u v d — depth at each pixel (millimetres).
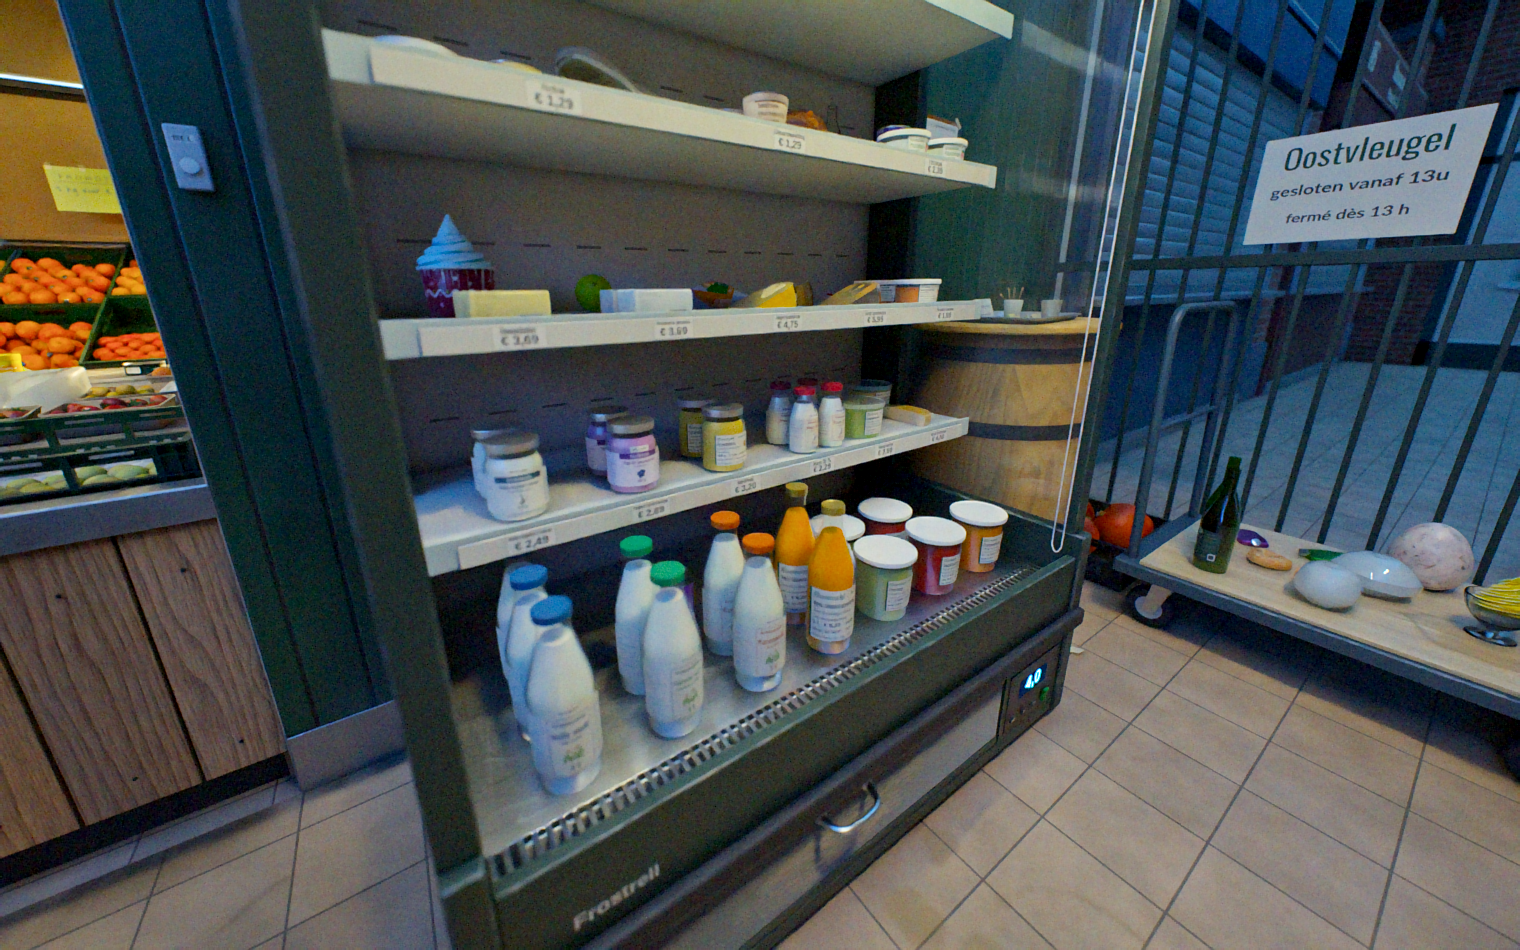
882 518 1159
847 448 1073
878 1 953
